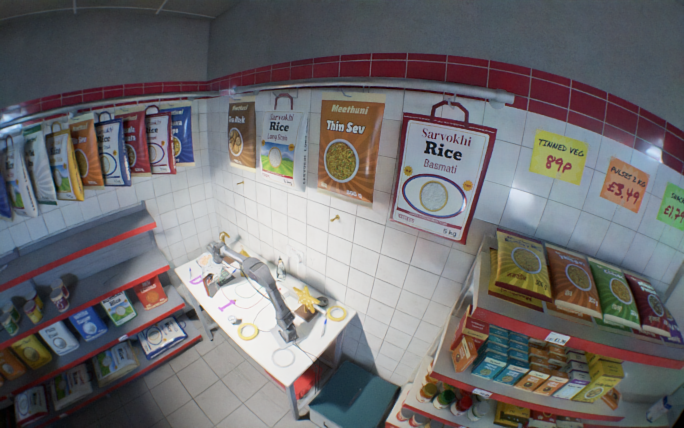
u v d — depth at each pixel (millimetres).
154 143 967
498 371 507
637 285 269
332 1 784
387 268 1039
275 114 890
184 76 1346
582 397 296
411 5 626
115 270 1143
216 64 1381
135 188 1284
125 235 1037
